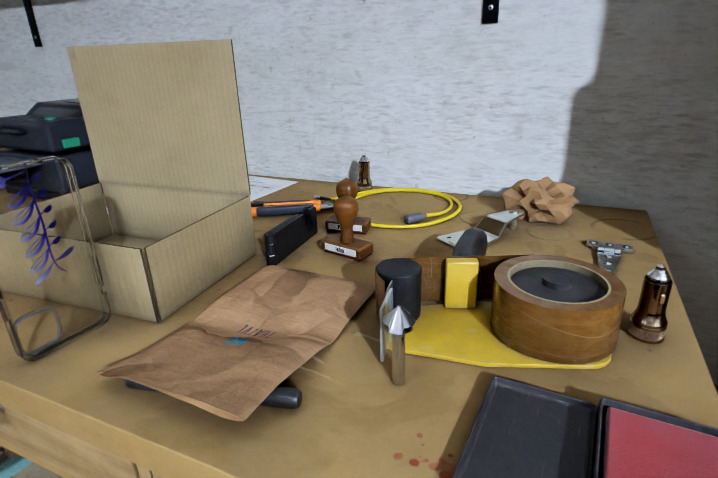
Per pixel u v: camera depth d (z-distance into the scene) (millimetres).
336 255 584
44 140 785
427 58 775
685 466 262
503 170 788
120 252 424
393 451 295
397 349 340
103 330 437
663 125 672
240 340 398
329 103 877
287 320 435
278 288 476
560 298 372
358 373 367
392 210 745
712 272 712
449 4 732
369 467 284
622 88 677
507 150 774
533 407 323
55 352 406
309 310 442
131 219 649
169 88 549
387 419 321
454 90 775
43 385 365
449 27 744
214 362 363
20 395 366
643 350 385
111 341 419
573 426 306
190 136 562
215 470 286
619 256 546
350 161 902
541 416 315
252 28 888
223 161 559
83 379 370
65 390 358
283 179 951
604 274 398
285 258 580
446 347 390
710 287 721
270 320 439
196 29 941
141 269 422
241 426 318
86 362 391
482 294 456
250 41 900
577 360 360
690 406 324
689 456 268
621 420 295
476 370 367
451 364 375
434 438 304
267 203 748
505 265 420
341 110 872
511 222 646
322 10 820
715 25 610
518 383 339
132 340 420
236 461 291
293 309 446
